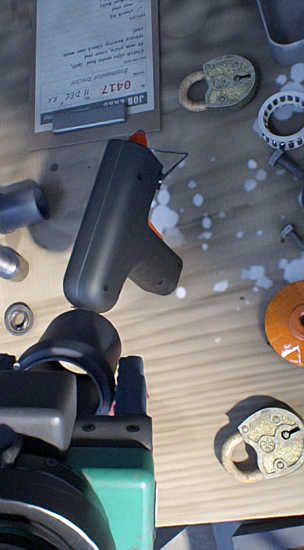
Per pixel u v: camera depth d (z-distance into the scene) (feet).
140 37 2.080
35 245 2.079
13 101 2.241
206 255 1.851
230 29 1.979
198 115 1.957
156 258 1.656
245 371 1.738
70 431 0.565
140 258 1.549
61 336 0.822
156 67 2.035
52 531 0.456
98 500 0.519
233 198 1.857
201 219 1.881
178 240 1.894
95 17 2.166
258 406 1.705
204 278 1.838
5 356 0.835
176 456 1.759
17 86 2.249
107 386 0.777
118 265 1.431
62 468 0.508
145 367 1.848
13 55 2.286
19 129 2.205
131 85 2.054
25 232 2.105
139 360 0.831
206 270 1.841
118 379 0.771
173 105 1.998
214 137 1.922
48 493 0.456
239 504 1.670
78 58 2.157
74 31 2.187
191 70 2.000
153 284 1.739
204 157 1.920
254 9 1.961
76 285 1.391
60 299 2.001
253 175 1.849
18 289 2.068
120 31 2.115
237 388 1.736
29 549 0.434
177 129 1.974
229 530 3.834
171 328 1.844
